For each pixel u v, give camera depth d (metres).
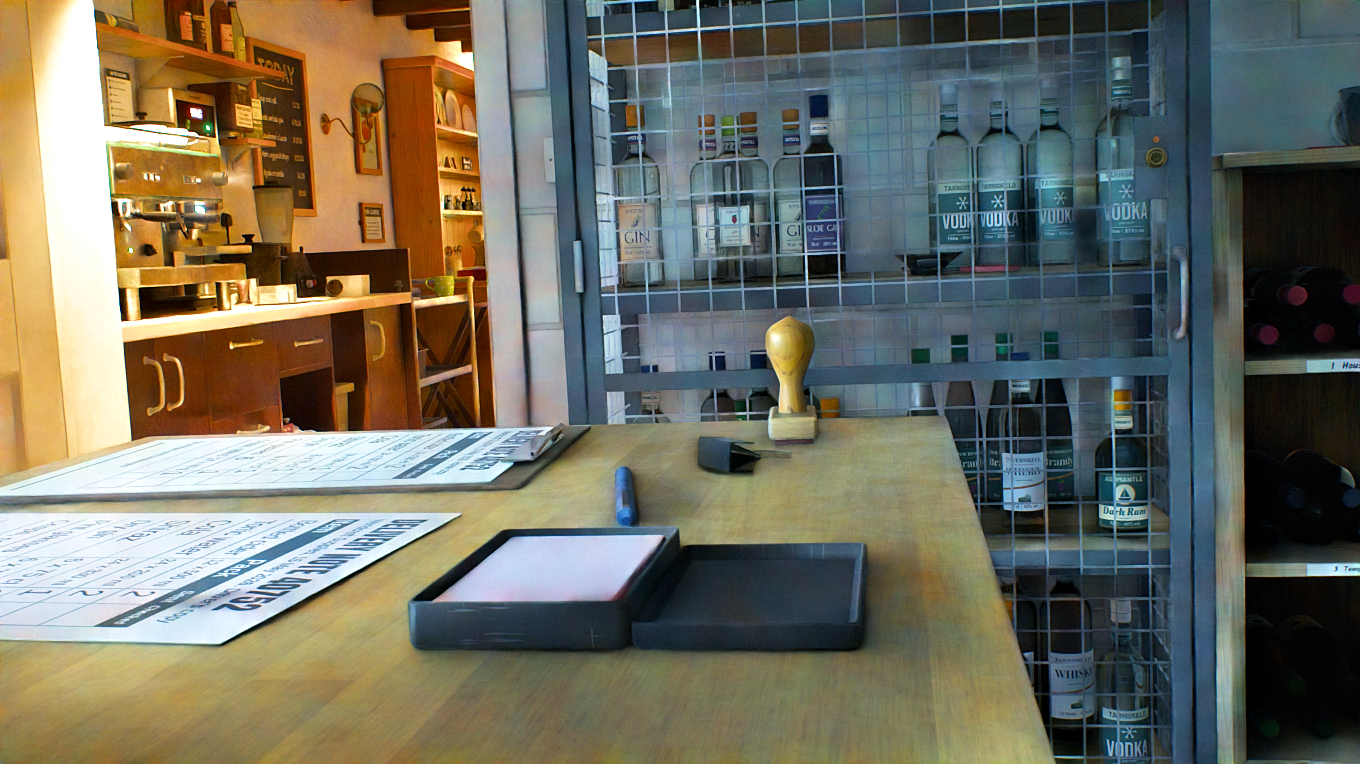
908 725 0.342
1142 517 2.105
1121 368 1.983
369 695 0.385
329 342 4.404
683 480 0.713
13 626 0.475
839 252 2.035
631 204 2.176
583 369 2.112
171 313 3.850
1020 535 2.040
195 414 3.546
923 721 0.344
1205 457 1.978
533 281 2.603
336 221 5.907
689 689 0.377
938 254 2.012
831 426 0.892
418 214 6.564
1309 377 2.391
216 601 0.497
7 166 2.637
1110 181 1.963
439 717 0.364
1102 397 2.446
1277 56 2.353
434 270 6.581
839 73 2.475
